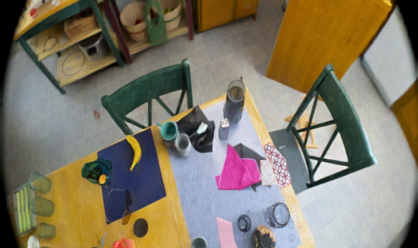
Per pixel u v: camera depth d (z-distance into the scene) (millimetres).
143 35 2153
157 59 2271
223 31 2430
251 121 1147
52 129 1957
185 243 923
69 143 1904
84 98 2089
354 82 2194
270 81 2173
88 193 995
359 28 1340
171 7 2333
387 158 1865
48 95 2109
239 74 2203
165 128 1084
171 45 2346
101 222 947
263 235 854
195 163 1055
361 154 881
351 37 1424
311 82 1960
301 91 2116
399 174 1802
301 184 1318
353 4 1239
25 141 1905
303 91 2102
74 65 2103
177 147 1047
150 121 1197
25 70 2256
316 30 1529
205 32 2422
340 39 1484
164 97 2093
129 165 1049
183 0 2635
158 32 2060
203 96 2100
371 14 1216
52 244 897
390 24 1700
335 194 1747
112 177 1025
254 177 1011
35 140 1911
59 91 2038
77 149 1883
